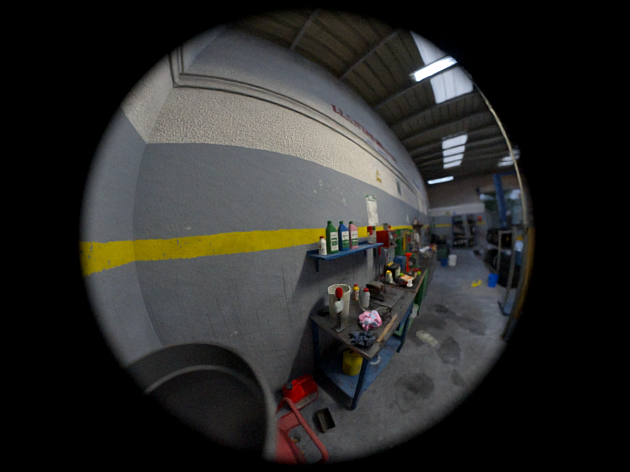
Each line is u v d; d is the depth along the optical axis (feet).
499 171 9.875
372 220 5.216
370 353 1.661
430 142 10.472
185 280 1.731
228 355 0.794
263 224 2.664
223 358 0.795
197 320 1.755
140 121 0.737
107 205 0.564
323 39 2.403
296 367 2.927
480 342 1.647
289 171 3.032
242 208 2.414
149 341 0.923
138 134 0.824
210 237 2.055
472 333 2.256
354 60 3.543
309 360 3.210
